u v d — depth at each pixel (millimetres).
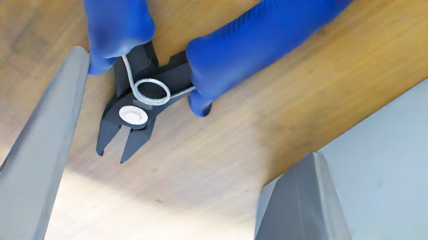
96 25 141
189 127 182
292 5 127
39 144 80
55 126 84
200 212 222
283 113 169
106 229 246
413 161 137
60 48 163
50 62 168
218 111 173
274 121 173
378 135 154
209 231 233
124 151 186
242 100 168
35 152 79
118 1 133
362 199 148
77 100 90
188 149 191
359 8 136
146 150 195
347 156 162
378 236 137
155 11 147
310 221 108
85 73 94
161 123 182
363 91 157
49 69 171
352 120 167
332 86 157
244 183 201
